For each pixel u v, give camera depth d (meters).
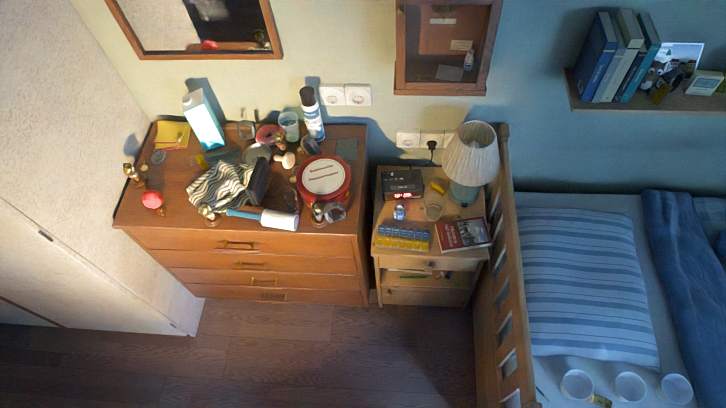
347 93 1.470
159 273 1.778
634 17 1.126
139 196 1.493
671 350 1.465
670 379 1.409
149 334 2.121
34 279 1.502
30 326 2.171
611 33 1.113
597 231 1.603
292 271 1.688
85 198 1.349
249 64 1.420
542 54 1.310
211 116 1.474
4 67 1.053
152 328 1.946
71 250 1.298
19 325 2.176
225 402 1.944
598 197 1.788
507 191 1.431
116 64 1.454
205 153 1.570
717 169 1.702
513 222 1.367
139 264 1.640
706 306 1.454
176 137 1.601
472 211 1.670
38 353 2.098
